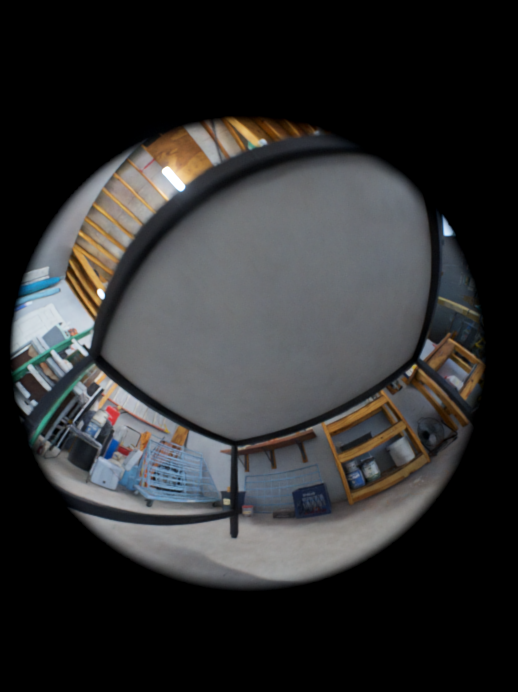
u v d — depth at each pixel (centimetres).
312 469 105.1
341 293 29.9
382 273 24.1
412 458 35.7
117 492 46.4
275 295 30.9
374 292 28.4
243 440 93.7
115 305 26.1
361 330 37.3
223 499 94.0
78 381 64.8
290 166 9.8
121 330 33.0
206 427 77.5
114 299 23.5
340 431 117.2
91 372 93.0
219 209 17.5
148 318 32.0
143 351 38.9
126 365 42.7
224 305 32.0
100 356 37.8
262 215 18.9
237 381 49.3
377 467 61.3
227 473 150.4
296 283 28.9
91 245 106.8
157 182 81.6
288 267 26.5
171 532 25.3
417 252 15.1
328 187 12.2
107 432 90.7
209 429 79.7
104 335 31.7
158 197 110.7
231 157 7.3
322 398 61.9
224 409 62.1
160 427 273.1
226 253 24.3
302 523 42.1
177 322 33.8
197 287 28.6
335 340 39.7
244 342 39.0
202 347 39.4
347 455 79.2
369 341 40.4
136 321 31.9
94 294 162.3
